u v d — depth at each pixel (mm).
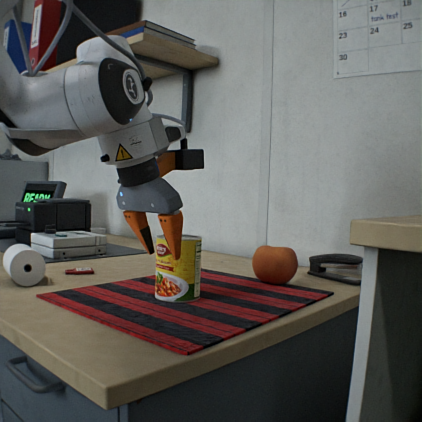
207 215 1321
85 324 567
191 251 691
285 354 656
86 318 594
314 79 1061
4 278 804
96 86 483
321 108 1052
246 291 785
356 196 998
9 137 515
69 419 522
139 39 1066
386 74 933
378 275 470
